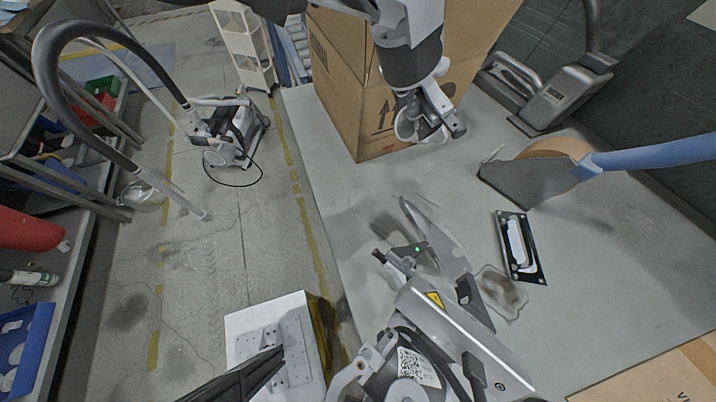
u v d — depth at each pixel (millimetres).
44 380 874
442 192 450
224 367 1036
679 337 311
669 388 283
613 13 430
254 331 676
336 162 506
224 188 1555
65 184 1165
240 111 1505
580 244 382
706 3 338
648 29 396
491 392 127
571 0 482
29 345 883
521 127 515
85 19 703
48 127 1561
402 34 143
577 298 342
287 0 99
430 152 504
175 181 1613
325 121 576
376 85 328
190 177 1623
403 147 507
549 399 287
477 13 277
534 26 557
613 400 280
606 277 354
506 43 632
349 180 478
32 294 1040
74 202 1168
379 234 413
